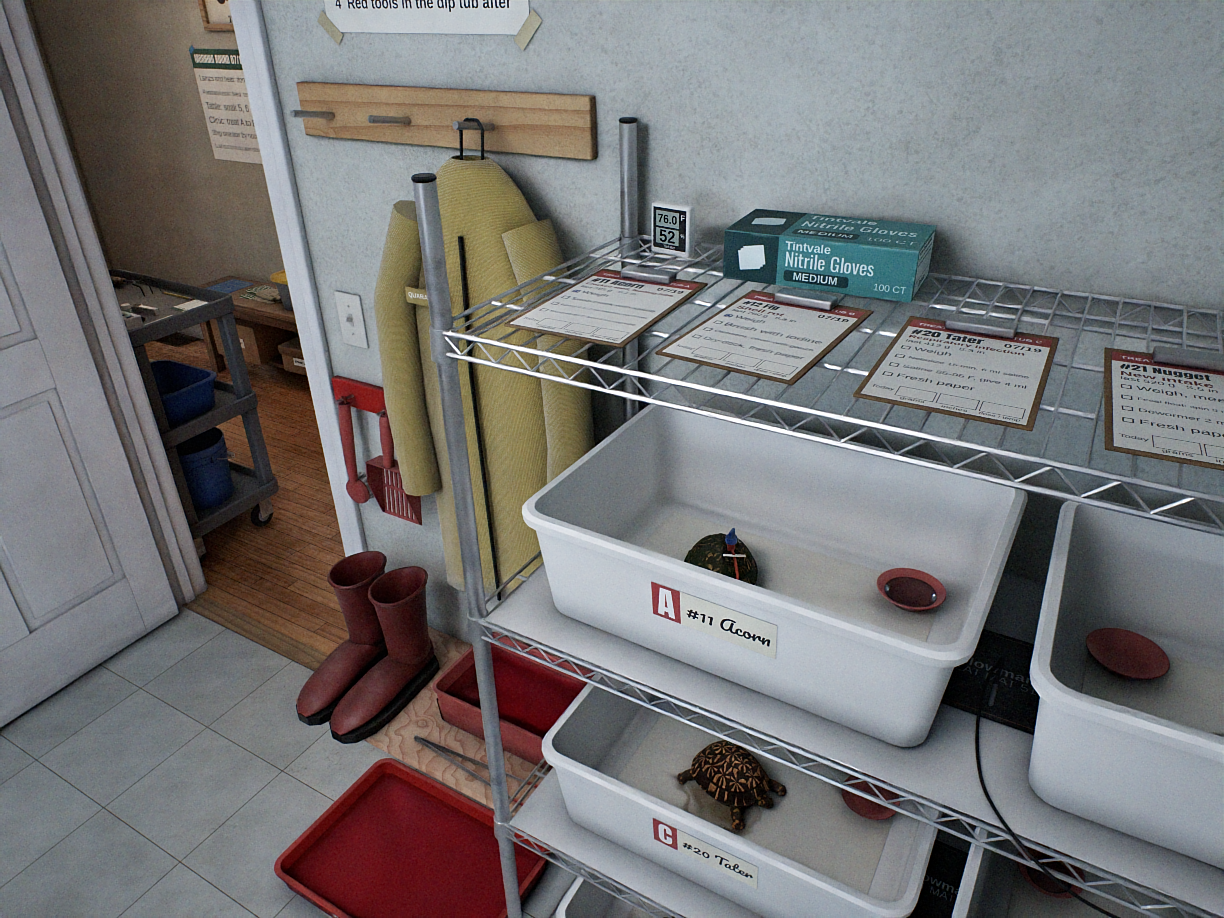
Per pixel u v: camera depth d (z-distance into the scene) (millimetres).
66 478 2385
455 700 1747
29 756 2310
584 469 1192
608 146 1289
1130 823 839
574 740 1363
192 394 2914
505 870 1435
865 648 898
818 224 1083
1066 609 1129
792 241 1038
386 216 1584
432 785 2120
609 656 1097
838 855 1299
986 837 1135
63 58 4569
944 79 1023
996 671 1055
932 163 1070
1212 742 738
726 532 1319
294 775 2234
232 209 4392
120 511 2544
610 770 1449
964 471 720
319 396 1909
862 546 1261
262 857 2026
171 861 2022
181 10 3964
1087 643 1054
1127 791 820
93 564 2513
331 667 1876
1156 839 833
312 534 3210
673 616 1036
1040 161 1009
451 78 1381
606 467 1242
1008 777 920
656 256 1298
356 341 1773
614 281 1090
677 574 976
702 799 1393
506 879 1447
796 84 1112
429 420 1622
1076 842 850
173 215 4669
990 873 1267
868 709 943
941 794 903
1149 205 973
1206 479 1065
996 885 1252
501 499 1580
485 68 1340
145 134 4491
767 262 1065
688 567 973
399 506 1952
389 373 1548
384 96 1443
